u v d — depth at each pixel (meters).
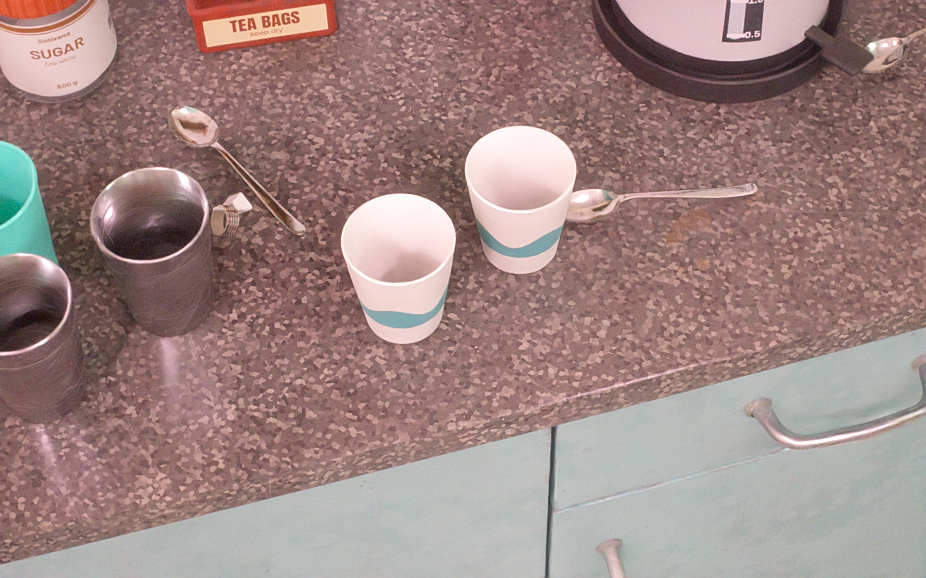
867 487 1.405
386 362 1.132
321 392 1.120
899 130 1.231
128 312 1.156
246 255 1.179
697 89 1.235
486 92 1.254
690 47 1.222
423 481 1.189
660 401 1.192
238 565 1.213
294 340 1.142
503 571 1.337
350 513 1.197
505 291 1.160
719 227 1.186
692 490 1.316
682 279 1.164
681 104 1.246
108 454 1.097
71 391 1.095
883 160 1.216
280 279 1.168
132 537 1.143
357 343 1.140
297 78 1.264
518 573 1.347
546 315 1.150
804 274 1.165
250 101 1.253
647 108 1.244
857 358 1.224
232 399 1.118
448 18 1.294
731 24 1.197
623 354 1.133
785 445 1.220
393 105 1.249
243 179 1.203
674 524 1.355
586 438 1.205
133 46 1.284
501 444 1.178
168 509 1.087
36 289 1.088
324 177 1.214
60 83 1.236
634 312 1.150
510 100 1.250
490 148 1.137
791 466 1.332
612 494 1.284
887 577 1.580
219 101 1.253
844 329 1.143
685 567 1.427
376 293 1.081
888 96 1.248
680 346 1.135
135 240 1.137
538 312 1.151
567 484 1.251
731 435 1.262
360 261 1.122
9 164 1.124
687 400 1.202
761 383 1.213
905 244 1.177
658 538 1.367
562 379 1.123
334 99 1.253
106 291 1.165
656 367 1.127
